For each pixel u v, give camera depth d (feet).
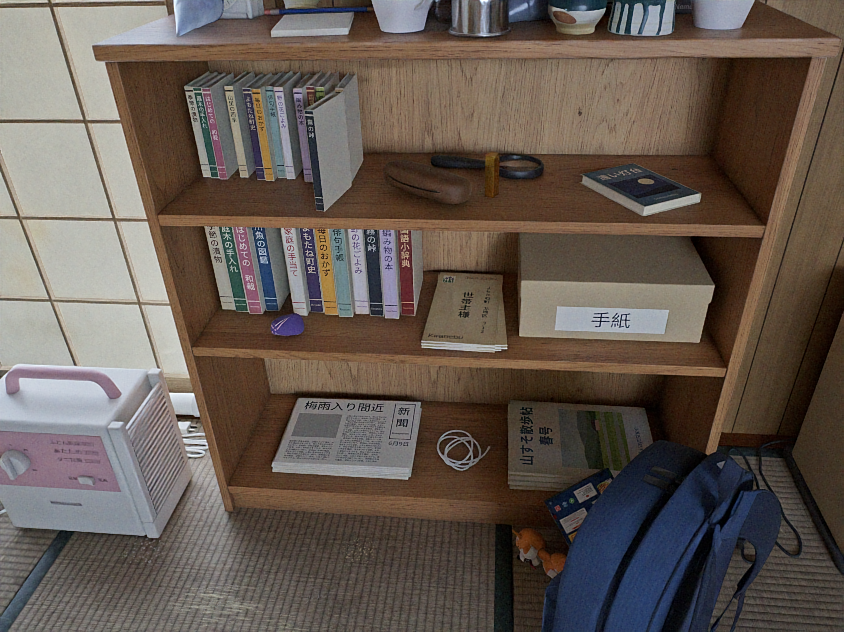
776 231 2.982
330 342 3.694
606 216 3.110
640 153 3.802
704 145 3.741
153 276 4.873
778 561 3.962
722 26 2.709
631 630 2.497
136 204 4.570
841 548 3.918
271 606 3.803
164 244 3.356
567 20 2.670
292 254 3.721
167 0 3.789
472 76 3.672
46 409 3.865
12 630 3.721
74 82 4.111
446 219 3.130
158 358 5.250
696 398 3.891
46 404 3.904
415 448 4.461
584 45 2.630
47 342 5.318
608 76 3.599
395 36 2.796
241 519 4.339
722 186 3.376
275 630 3.678
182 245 3.548
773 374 4.585
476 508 4.194
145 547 4.173
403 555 4.070
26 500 4.132
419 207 3.257
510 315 3.877
